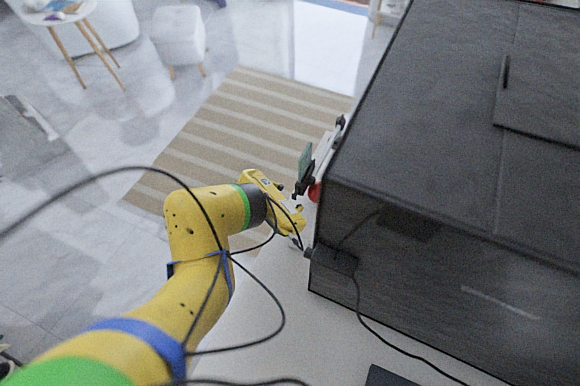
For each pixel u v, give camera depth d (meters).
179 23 2.109
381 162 0.319
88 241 1.624
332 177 0.308
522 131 0.340
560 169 0.316
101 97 2.245
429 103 0.370
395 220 0.311
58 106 2.188
